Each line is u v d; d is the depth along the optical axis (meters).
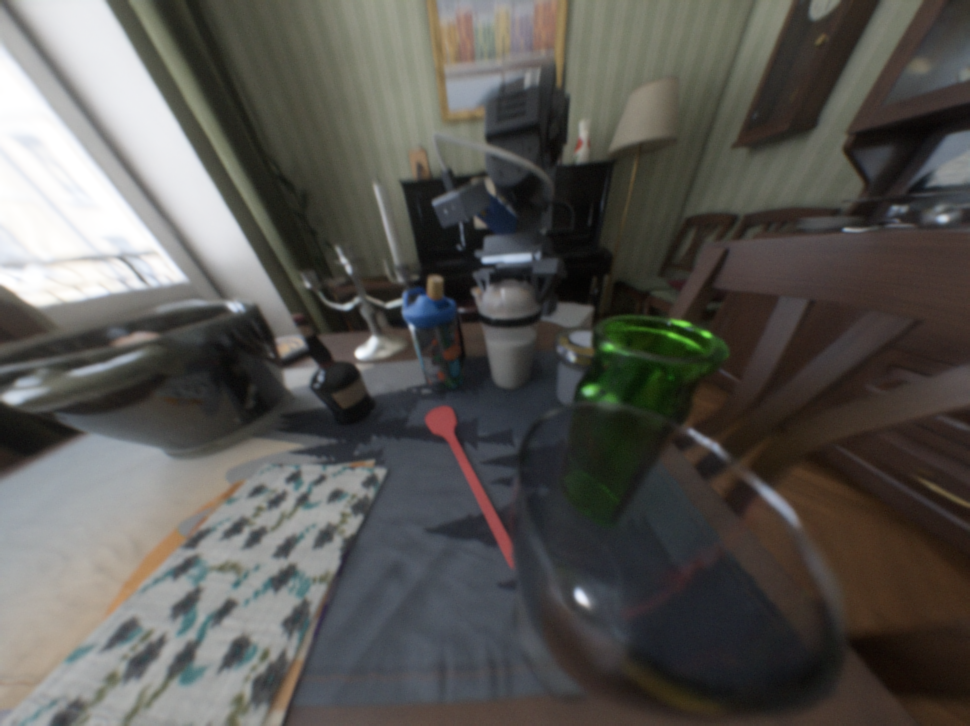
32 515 0.238
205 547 0.195
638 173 1.710
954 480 0.609
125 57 1.000
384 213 0.366
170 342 0.220
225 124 1.198
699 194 1.692
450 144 1.605
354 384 0.298
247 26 1.311
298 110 1.502
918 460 0.659
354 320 2.348
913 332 0.652
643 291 1.702
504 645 0.139
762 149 1.301
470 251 1.662
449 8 1.281
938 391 0.178
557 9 1.286
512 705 0.122
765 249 0.283
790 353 0.924
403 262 0.410
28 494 0.261
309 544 0.191
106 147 1.118
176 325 0.333
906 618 0.568
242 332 0.275
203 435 0.273
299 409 0.356
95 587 0.180
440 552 0.182
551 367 0.403
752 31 1.308
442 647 0.141
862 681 0.120
